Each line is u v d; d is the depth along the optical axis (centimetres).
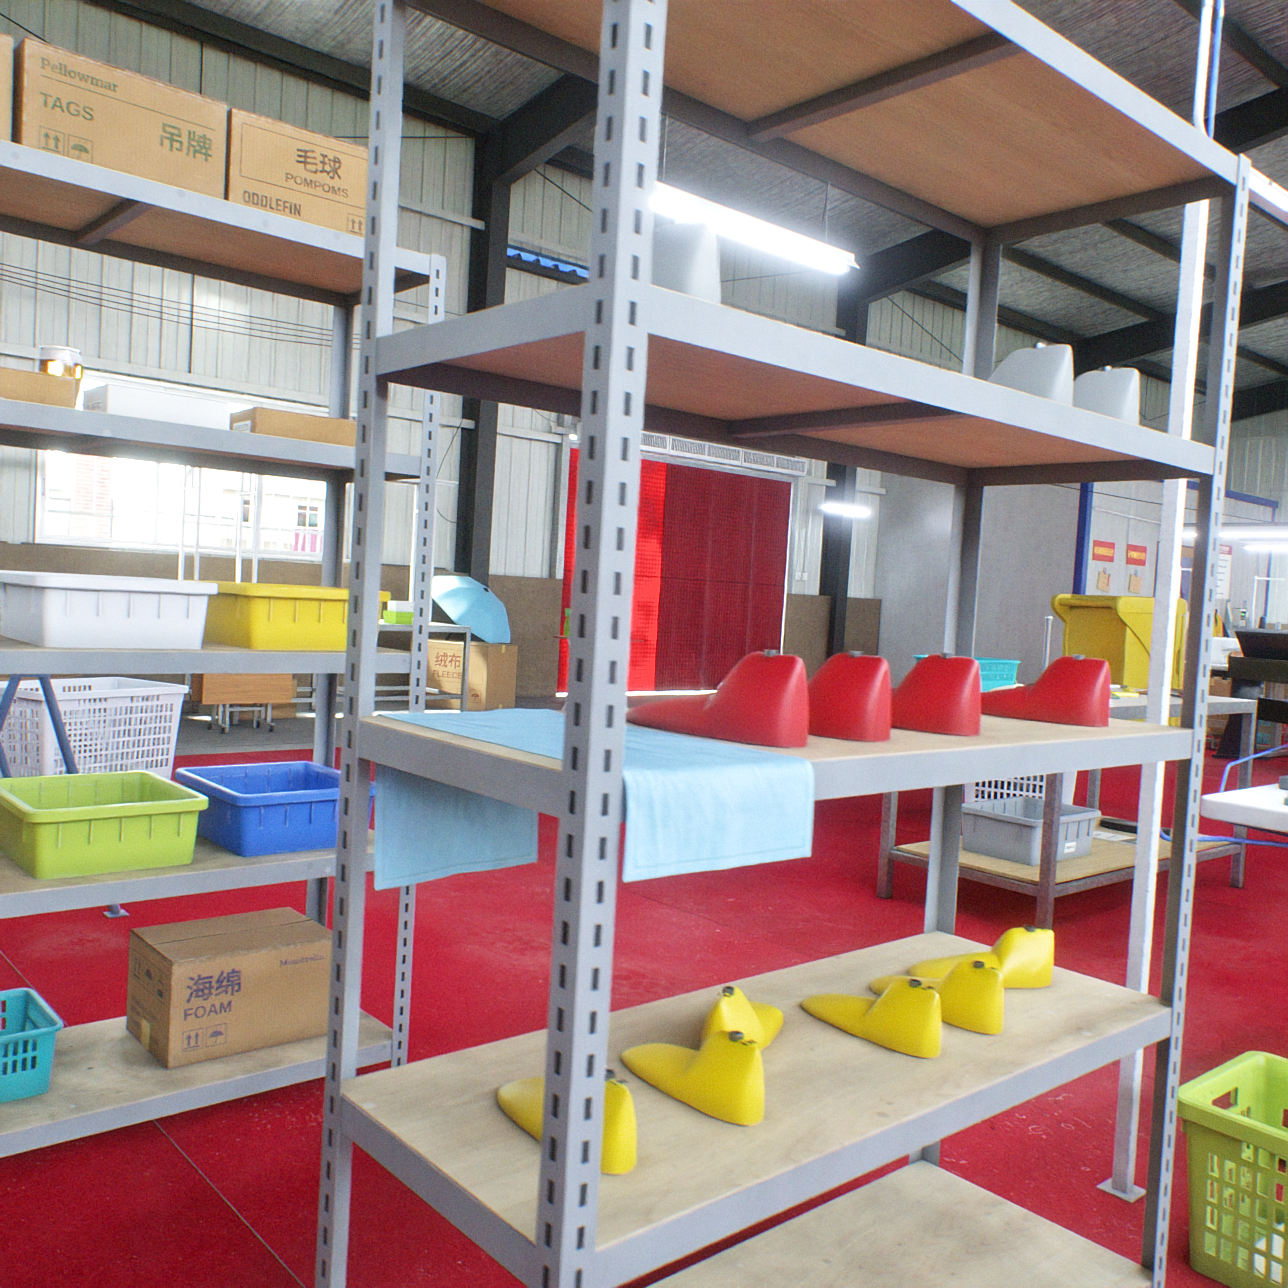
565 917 100.8
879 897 443.6
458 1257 191.8
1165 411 2035.6
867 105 154.2
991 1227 192.0
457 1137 122.9
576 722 100.0
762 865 485.6
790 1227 188.3
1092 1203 221.5
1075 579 1321.9
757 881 457.6
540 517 1175.1
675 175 1206.9
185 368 936.3
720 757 115.5
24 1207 199.8
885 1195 200.2
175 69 915.7
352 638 131.0
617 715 100.3
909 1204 197.7
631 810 101.3
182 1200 204.5
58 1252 187.4
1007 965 182.0
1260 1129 189.5
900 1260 180.7
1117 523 1361.7
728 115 164.7
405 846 139.1
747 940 377.8
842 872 481.3
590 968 100.3
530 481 1162.3
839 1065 147.8
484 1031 288.6
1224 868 533.5
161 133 220.7
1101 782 790.2
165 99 220.8
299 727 837.4
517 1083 132.1
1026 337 1732.9
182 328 932.7
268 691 803.5
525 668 1158.6
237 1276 183.5
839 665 139.9
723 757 115.6
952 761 134.4
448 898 407.5
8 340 852.7
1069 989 183.3
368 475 128.8
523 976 330.7
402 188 1048.9
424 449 249.5
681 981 334.1
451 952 348.5
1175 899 180.5
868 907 428.0
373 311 128.4
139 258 251.3
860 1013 158.5
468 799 145.0
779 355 110.8
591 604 98.7
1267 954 397.4
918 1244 185.5
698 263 112.1
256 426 244.9
